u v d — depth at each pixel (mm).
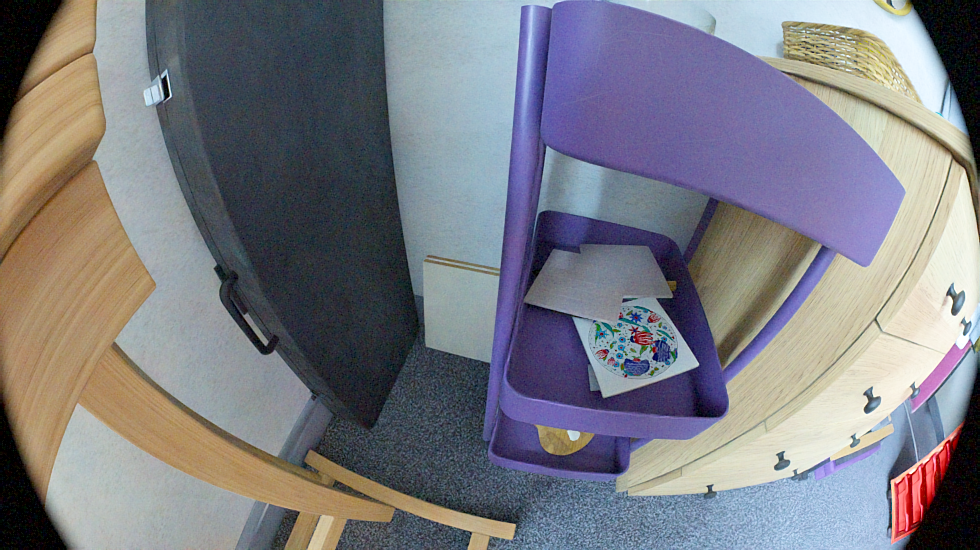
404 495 513
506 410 319
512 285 264
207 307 313
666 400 335
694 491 437
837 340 134
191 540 163
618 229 548
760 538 316
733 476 340
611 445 555
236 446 131
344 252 465
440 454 638
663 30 72
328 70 305
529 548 457
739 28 243
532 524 504
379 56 400
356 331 544
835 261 151
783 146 78
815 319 174
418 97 499
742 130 84
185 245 261
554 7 92
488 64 433
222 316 345
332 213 412
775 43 221
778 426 189
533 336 422
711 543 372
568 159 515
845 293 132
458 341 837
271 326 365
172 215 230
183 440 87
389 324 693
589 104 104
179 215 242
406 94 499
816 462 305
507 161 550
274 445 463
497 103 478
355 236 489
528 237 534
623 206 544
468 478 593
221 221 229
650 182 494
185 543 146
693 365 319
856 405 134
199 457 96
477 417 724
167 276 234
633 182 506
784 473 351
